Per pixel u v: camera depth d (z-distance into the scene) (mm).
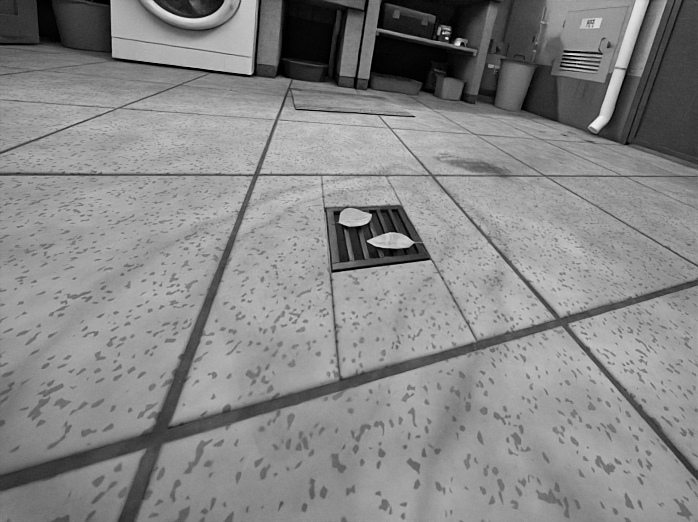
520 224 557
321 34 2189
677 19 1507
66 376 215
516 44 2627
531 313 352
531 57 2370
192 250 351
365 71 1866
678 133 1454
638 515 198
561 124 2031
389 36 2173
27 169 445
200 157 585
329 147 771
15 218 349
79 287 281
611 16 1821
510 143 1195
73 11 1415
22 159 467
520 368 283
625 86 1701
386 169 697
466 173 769
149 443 191
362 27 1811
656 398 278
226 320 276
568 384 276
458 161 850
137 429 195
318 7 2136
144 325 259
